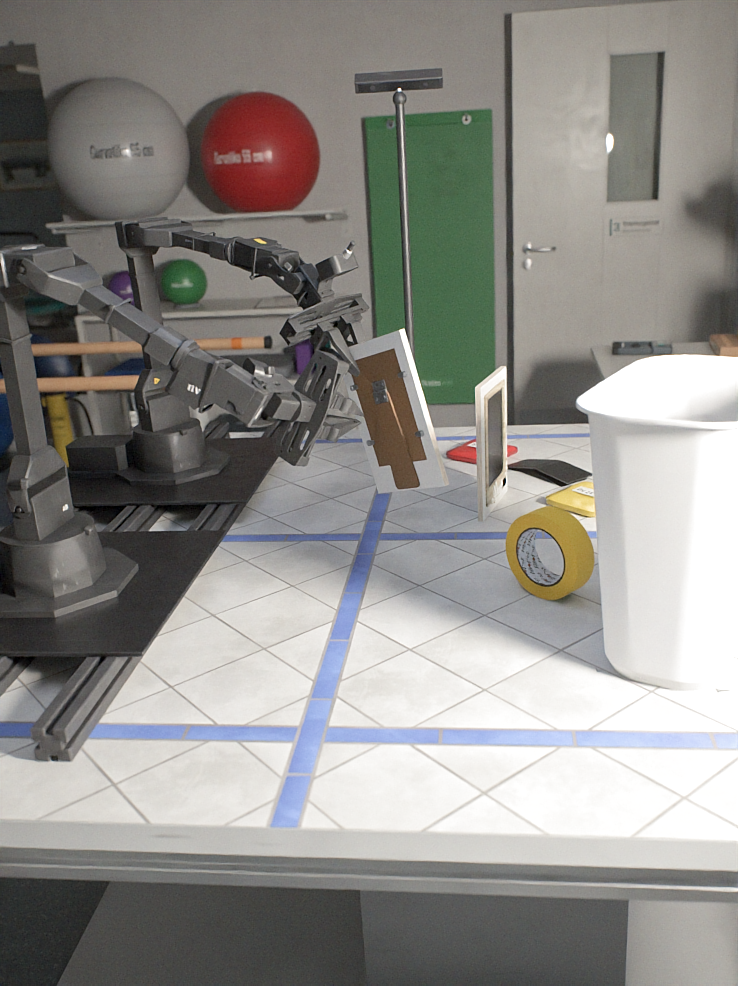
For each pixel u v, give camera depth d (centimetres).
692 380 116.2
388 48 444.6
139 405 169.0
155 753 97.8
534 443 193.5
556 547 142.3
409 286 194.4
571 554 120.4
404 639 117.9
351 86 452.5
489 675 108.6
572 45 416.6
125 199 425.8
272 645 118.3
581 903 133.7
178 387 112.4
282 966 152.9
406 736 98.1
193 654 117.3
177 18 452.2
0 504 453.1
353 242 130.5
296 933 159.3
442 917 137.4
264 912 164.2
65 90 470.4
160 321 168.3
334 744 97.5
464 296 468.1
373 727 100.0
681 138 423.6
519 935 136.9
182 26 453.1
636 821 83.8
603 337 458.2
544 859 83.7
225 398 111.7
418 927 138.5
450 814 86.1
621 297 450.6
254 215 429.0
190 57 457.5
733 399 114.2
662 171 429.6
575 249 445.9
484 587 130.7
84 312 508.8
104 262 497.9
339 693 106.8
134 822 87.5
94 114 410.1
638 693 103.2
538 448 190.1
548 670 108.9
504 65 440.7
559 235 444.7
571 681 106.4
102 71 465.0
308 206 474.3
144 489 165.0
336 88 453.7
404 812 86.7
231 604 130.1
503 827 84.0
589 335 458.7
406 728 99.4
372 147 450.3
